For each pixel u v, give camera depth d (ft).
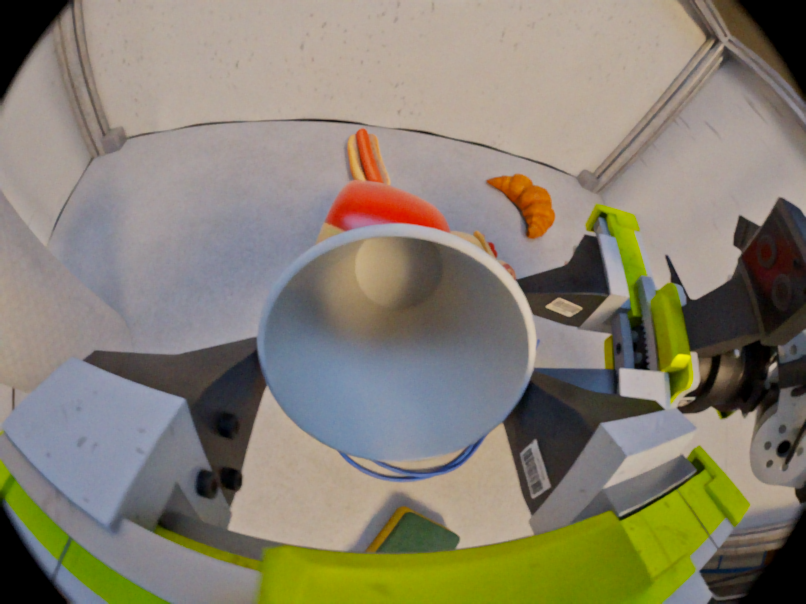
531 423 0.249
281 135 1.307
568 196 1.806
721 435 0.912
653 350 0.326
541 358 1.162
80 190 0.825
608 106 1.345
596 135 1.599
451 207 1.377
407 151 1.484
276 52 0.969
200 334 0.834
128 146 1.023
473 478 0.884
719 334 0.232
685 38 0.603
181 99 1.014
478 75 1.249
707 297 0.264
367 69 1.187
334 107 1.389
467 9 0.874
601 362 1.259
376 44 1.052
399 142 1.504
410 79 1.253
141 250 0.863
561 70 1.155
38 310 0.266
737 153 0.749
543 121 1.533
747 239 0.247
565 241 1.553
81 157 0.800
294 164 1.240
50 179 0.580
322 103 1.347
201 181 1.068
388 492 0.801
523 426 0.261
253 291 0.951
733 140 0.742
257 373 0.255
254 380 0.246
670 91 1.017
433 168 1.475
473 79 1.276
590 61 1.053
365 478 0.804
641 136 1.401
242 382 0.215
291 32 0.888
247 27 0.786
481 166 1.615
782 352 0.222
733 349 0.239
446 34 1.013
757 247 0.164
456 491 0.851
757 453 0.180
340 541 0.690
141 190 0.956
